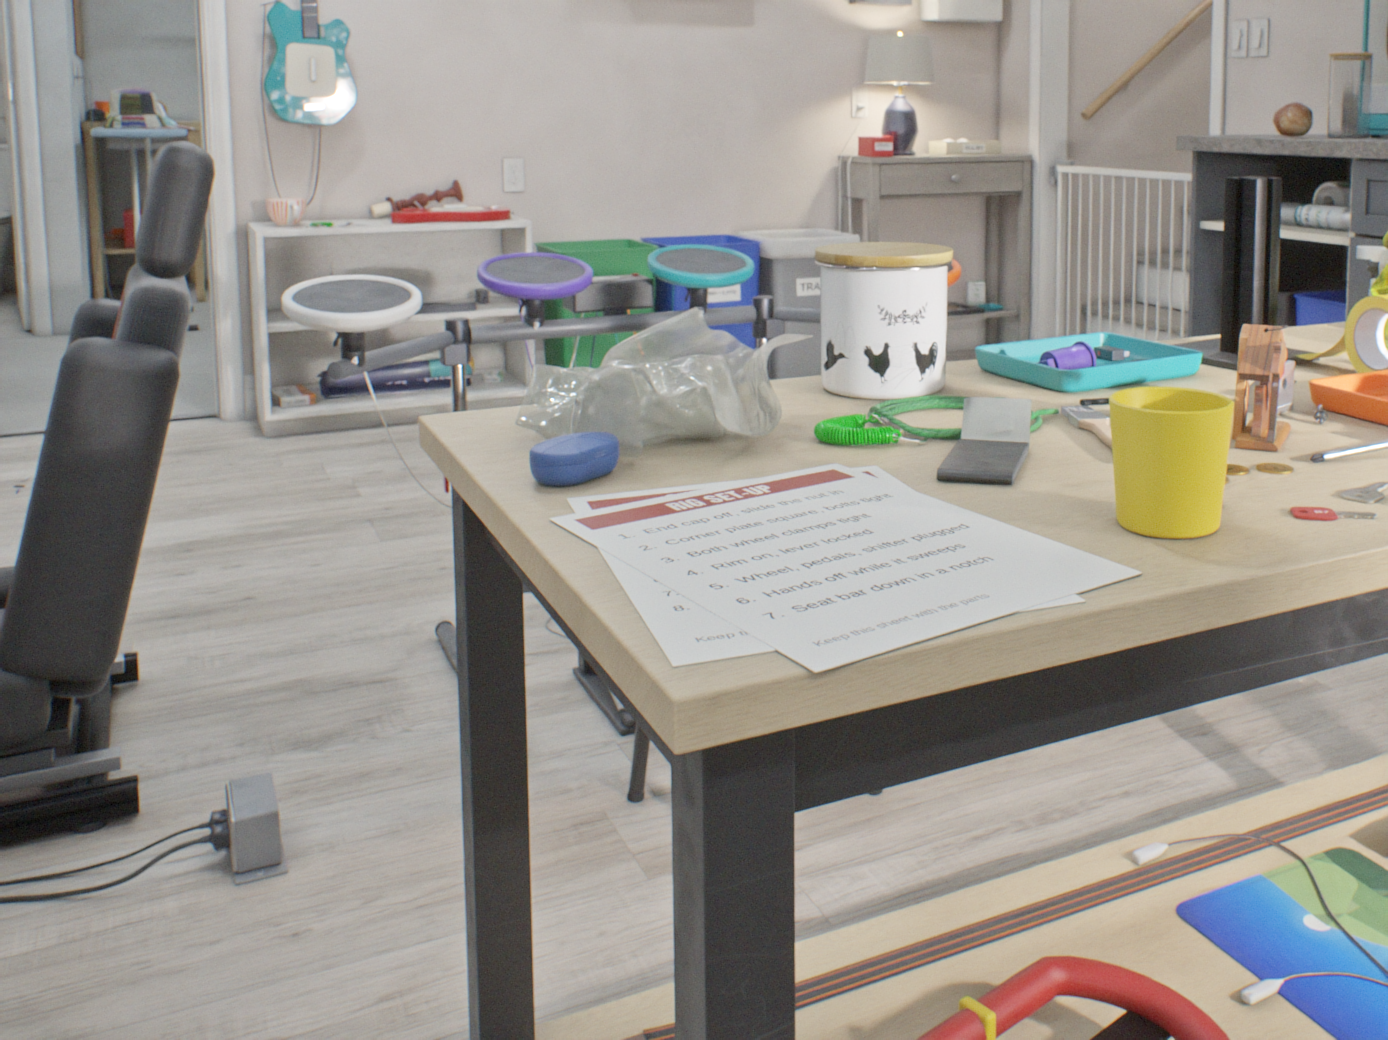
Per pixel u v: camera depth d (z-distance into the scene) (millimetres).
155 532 3189
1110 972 1118
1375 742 2147
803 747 645
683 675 597
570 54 4730
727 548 763
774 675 597
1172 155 5680
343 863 1800
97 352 1842
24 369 5143
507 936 1105
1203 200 3727
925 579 714
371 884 1751
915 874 1776
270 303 4336
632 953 1610
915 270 1146
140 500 1883
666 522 810
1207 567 738
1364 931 1283
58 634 1847
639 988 1546
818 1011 1170
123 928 1657
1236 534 795
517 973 1113
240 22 4231
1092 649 678
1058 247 5362
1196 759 2090
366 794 1980
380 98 4447
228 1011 1506
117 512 1866
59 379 1838
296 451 3937
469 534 1059
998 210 5569
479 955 1096
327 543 3112
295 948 1618
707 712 580
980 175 5243
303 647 2515
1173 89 5649
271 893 1731
